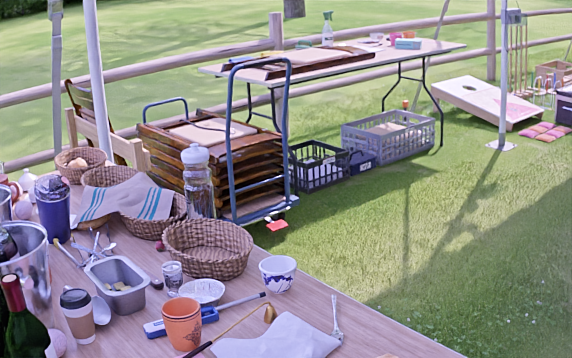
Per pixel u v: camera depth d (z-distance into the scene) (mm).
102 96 2412
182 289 1286
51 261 1480
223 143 3117
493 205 3482
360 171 4079
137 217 1634
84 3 2274
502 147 4440
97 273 1330
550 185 3677
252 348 1078
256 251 1497
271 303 1272
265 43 4572
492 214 3368
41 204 1485
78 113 3369
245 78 3485
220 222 1507
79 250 1495
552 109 5422
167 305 1134
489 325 2365
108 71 3855
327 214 3513
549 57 8039
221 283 1294
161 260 1473
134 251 1523
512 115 4892
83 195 1747
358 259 2994
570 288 2540
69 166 2066
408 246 3085
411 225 3276
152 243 1562
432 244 3062
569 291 2518
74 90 3127
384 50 4161
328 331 1164
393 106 5683
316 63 3566
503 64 4254
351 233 3223
